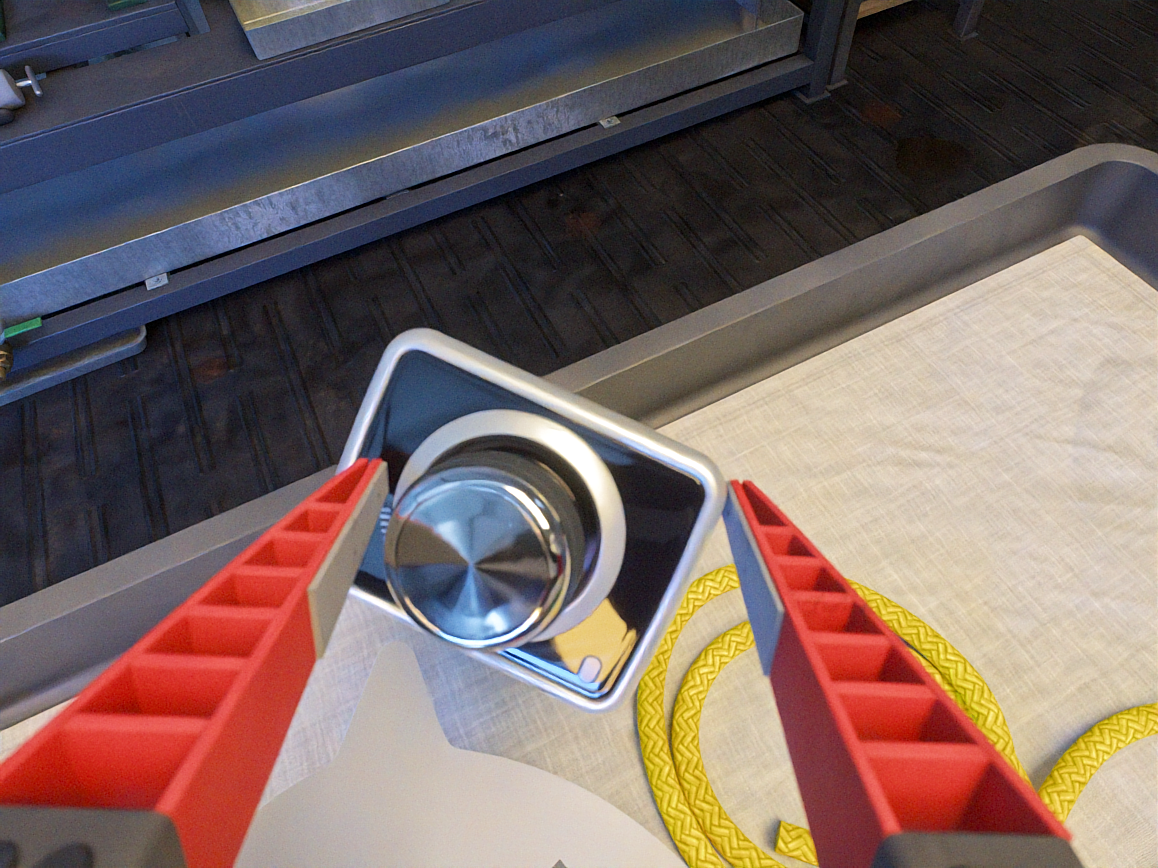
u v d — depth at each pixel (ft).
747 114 5.861
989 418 1.102
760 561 0.395
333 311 4.886
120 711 0.284
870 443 1.087
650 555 0.470
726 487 0.465
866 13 5.939
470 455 0.425
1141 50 6.085
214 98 3.883
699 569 0.991
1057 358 1.157
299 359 4.669
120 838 0.219
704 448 1.097
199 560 0.888
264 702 0.298
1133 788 0.823
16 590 3.878
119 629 0.917
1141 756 0.841
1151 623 0.923
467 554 0.407
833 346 1.196
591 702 0.490
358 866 0.718
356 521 0.408
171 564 0.874
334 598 0.375
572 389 0.988
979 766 0.276
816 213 5.186
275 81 3.959
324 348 4.710
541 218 5.296
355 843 0.720
